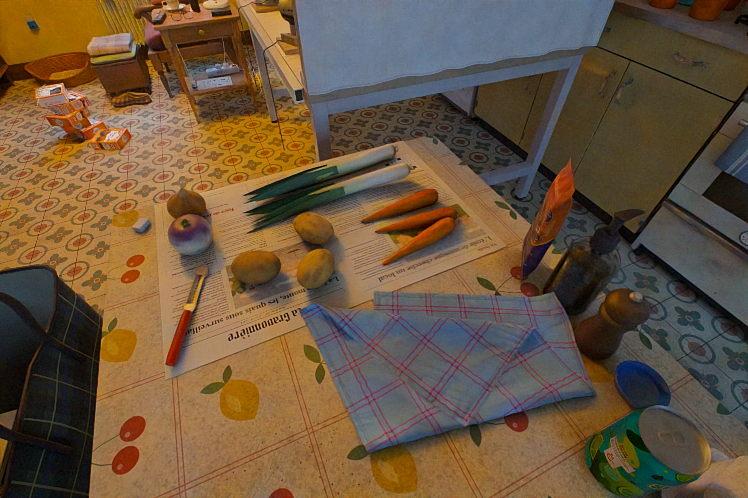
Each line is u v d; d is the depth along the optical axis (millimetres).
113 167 2102
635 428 327
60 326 549
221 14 2091
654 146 1372
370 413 438
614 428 357
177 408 444
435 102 2657
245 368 480
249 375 473
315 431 426
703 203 1260
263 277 549
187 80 2461
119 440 419
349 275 587
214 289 569
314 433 424
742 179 1091
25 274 577
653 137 1365
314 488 386
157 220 681
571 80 1411
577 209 1825
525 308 542
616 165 1539
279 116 2518
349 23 923
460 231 657
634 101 1388
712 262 1305
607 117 1510
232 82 2430
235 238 647
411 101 2669
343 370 477
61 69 3032
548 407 443
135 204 1867
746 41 1018
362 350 496
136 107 2633
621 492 364
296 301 553
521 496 380
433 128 2392
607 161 1572
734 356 1271
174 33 2045
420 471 397
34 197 1913
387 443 407
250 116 2521
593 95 1537
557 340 505
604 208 1658
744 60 1056
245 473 396
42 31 2866
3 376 651
